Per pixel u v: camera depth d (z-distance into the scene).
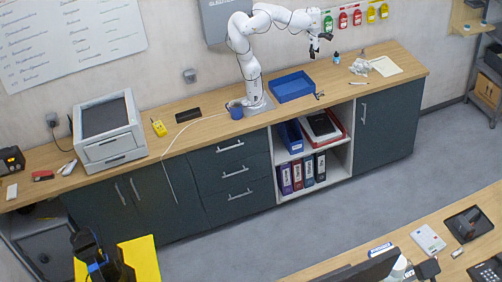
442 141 3.697
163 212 2.658
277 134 3.073
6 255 2.201
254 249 2.941
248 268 2.830
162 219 2.692
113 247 1.908
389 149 3.292
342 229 3.060
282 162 2.877
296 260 2.877
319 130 3.040
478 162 3.508
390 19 3.086
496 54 3.784
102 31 2.205
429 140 3.708
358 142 3.077
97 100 2.361
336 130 3.055
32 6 1.920
